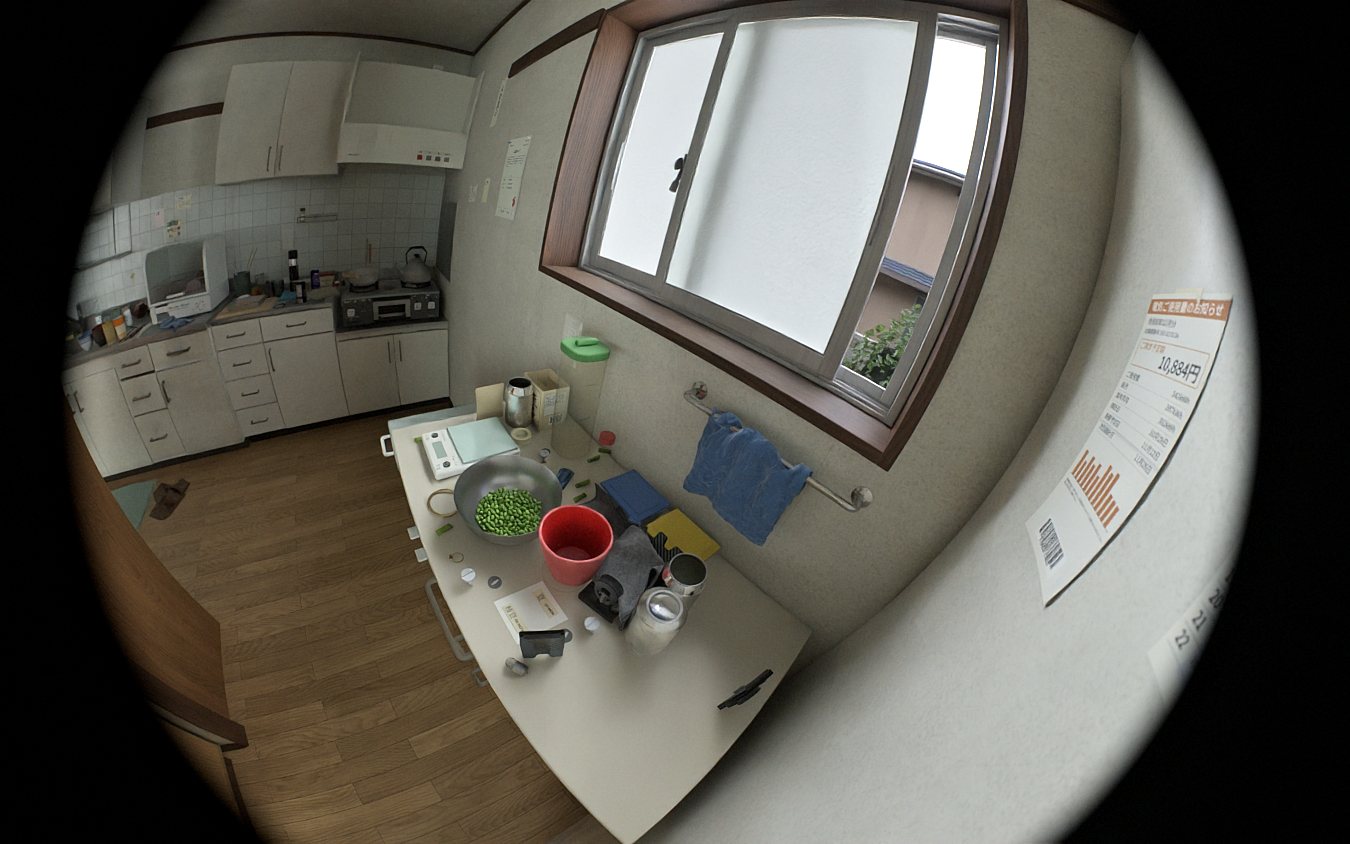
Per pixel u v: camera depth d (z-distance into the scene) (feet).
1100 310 0.449
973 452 0.966
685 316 2.308
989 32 0.567
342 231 4.537
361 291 4.568
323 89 2.300
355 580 2.911
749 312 2.002
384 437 2.443
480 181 3.939
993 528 0.712
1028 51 0.361
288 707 1.144
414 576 3.389
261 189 2.756
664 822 0.792
